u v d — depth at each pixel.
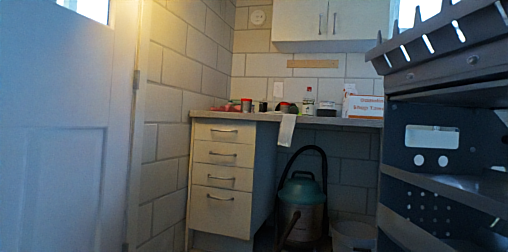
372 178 1.867
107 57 1.020
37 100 0.793
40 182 0.818
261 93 2.113
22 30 0.749
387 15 1.585
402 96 0.737
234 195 1.516
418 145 1.270
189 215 1.597
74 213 0.929
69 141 0.896
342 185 1.923
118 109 1.085
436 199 0.818
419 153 0.814
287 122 1.397
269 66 2.101
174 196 1.496
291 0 1.751
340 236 1.388
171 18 1.384
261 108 1.964
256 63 2.132
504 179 0.762
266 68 2.108
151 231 1.323
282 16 1.764
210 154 1.566
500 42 0.438
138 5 1.159
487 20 0.426
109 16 1.037
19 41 0.744
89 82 0.952
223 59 2.026
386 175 0.803
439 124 0.822
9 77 0.726
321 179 1.964
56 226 0.873
